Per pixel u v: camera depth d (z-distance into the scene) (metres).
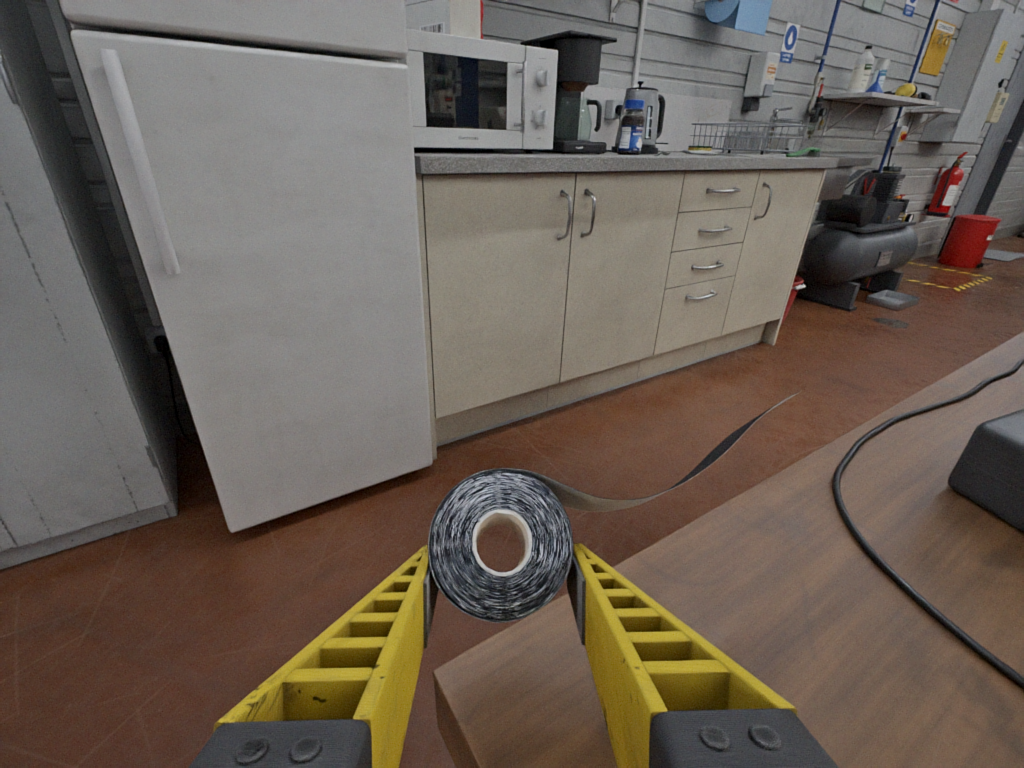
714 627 0.214
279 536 1.237
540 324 1.567
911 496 0.298
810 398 1.989
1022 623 0.220
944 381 0.447
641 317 1.832
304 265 1.032
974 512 0.286
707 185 1.744
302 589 1.096
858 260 2.895
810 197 2.146
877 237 2.996
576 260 1.544
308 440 1.196
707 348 2.290
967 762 0.169
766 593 0.231
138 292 1.409
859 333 2.699
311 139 0.948
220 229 0.924
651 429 1.743
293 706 0.089
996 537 0.268
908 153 3.699
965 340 2.644
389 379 1.254
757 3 1.989
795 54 2.549
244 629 1.004
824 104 2.857
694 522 0.272
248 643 0.977
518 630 0.210
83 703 0.868
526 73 1.278
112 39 0.750
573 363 1.726
